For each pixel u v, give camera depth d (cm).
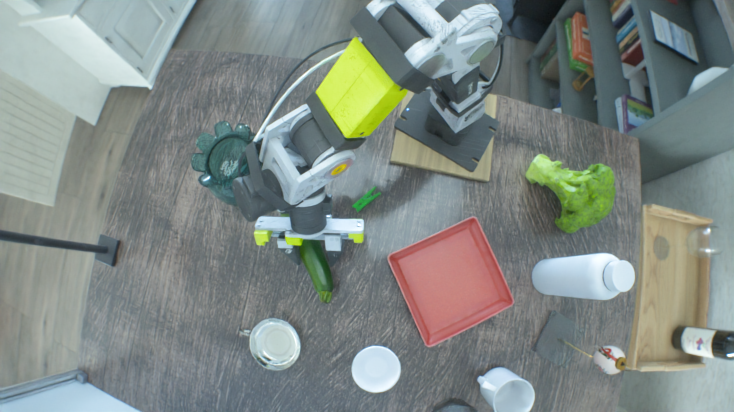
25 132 113.8
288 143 39.0
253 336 53.7
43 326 137.1
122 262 57.5
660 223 69.7
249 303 56.3
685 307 64.8
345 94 30.3
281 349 54.5
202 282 57.0
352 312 56.2
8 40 91.1
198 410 51.7
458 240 58.0
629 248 58.3
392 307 56.4
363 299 56.7
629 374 87.9
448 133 56.7
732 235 60.2
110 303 55.6
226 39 174.8
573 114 120.8
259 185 34.1
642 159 84.9
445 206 60.2
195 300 56.3
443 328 54.7
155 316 55.4
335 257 50.5
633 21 88.5
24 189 116.3
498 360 54.2
